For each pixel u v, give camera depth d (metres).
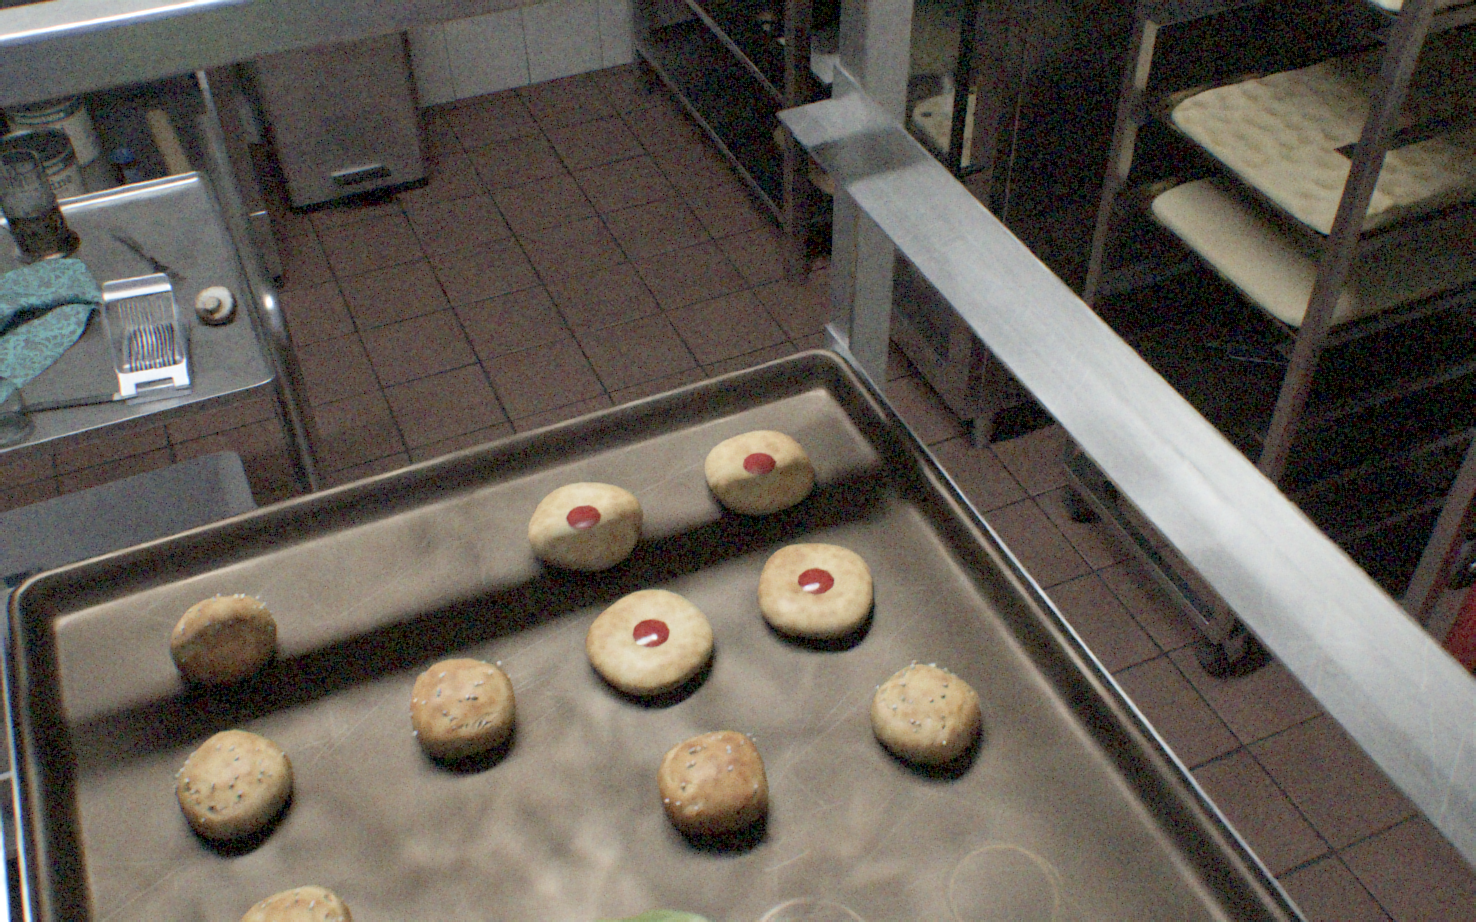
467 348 3.098
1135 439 0.511
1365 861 2.187
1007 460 2.828
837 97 0.680
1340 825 2.233
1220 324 2.498
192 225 1.946
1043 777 0.586
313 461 1.784
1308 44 2.483
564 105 3.836
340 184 3.318
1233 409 2.337
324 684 0.623
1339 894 2.149
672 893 0.549
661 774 0.569
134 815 0.577
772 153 3.350
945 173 0.605
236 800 0.559
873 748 0.596
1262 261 2.084
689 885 0.552
